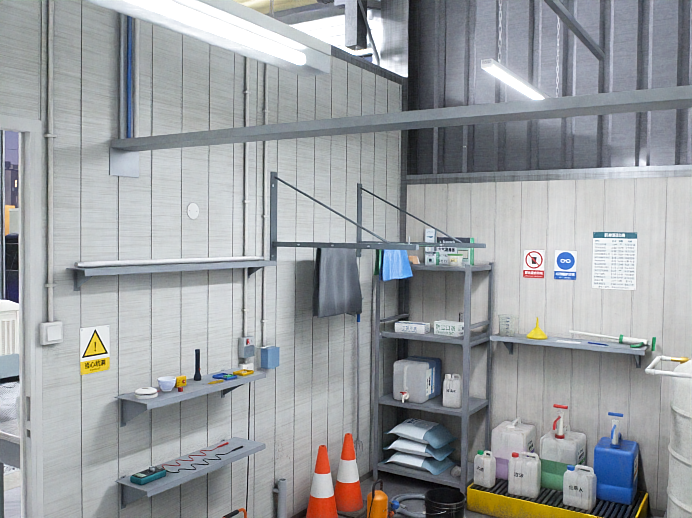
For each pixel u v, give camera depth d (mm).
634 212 4358
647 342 4251
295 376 4141
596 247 4484
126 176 2997
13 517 4165
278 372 3994
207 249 3461
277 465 4011
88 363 2856
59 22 2692
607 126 4666
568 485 4104
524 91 3055
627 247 4380
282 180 3863
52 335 2669
